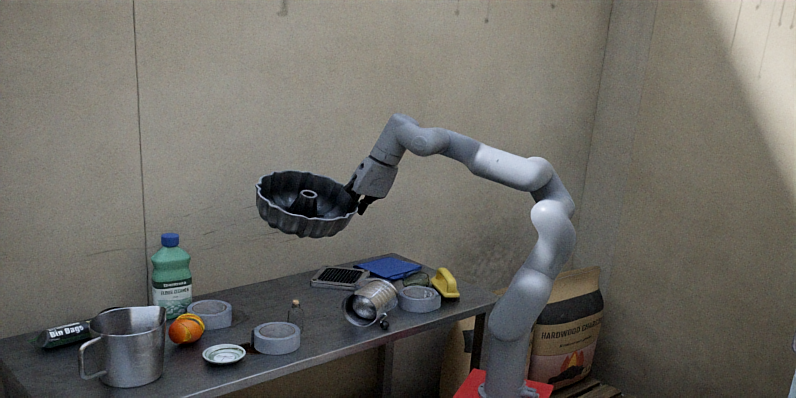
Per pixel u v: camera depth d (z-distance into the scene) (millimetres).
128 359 1622
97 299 1993
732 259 2849
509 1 2649
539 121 2956
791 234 2672
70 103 1800
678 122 2909
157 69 1911
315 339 1936
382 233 2591
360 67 2319
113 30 1813
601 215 3244
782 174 2658
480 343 2309
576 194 3269
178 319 1854
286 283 2299
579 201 3300
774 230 2714
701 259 2941
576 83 3035
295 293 2226
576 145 3162
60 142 1812
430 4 2423
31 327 1902
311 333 1969
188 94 1985
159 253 1952
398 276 2386
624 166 3118
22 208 1801
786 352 2761
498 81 2736
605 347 3355
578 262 3379
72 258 1916
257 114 2136
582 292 3067
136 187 1969
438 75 2538
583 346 3092
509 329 1776
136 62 1874
